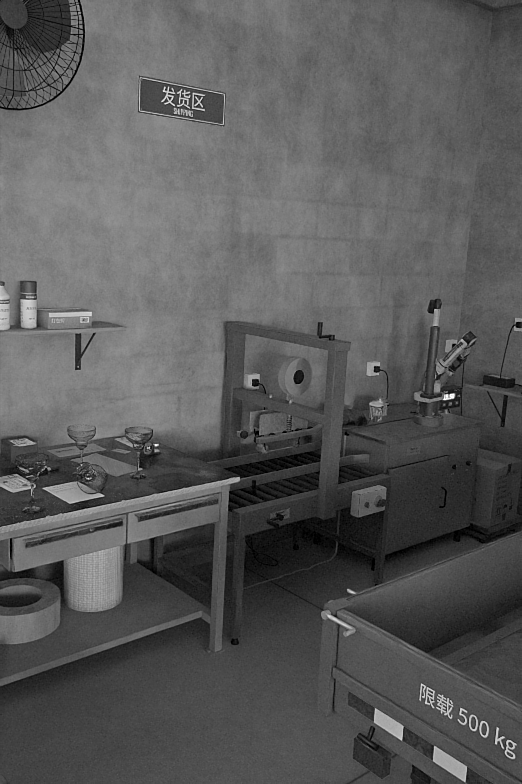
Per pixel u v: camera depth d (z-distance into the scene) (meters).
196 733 2.865
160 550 3.909
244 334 4.058
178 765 2.691
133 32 3.471
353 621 1.991
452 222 5.206
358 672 2.014
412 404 5.082
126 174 3.575
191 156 3.784
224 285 4.059
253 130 3.997
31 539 2.709
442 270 5.232
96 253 3.550
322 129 4.302
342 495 3.776
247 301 4.180
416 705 1.876
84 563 3.341
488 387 5.044
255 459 4.000
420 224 4.995
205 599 3.900
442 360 4.452
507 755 1.694
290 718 2.982
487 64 5.134
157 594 3.577
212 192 3.903
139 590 3.607
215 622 3.383
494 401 5.320
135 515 2.992
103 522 2.896
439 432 4.412
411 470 4.292
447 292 5.312
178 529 3.149
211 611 3.398
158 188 3.697
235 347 4.035
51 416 3.553
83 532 2.829
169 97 3.641
